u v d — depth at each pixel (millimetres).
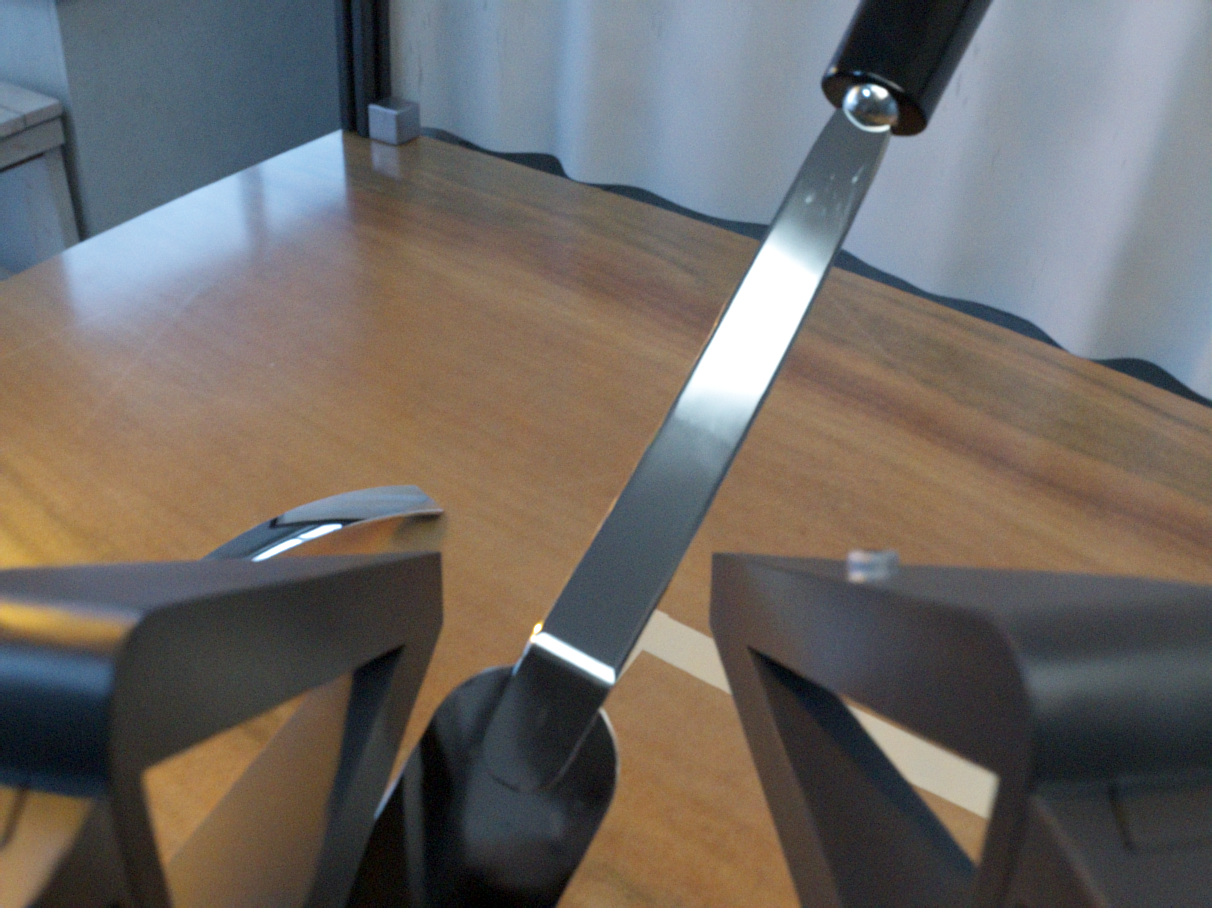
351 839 92
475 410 473
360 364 497
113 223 1088
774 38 582
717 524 422
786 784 96
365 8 678
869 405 499
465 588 383
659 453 128
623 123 665
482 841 106
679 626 375
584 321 543
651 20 619
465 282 569
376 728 100
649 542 121
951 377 527
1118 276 523
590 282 578
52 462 420
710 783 321
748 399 132
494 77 694
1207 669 52
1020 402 513
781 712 102
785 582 96
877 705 73
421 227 621
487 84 701
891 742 337
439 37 714
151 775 303
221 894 79
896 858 85
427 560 119
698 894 289
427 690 343
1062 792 51
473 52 697
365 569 95
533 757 107
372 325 526
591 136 671
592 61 640
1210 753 51
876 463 462
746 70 597
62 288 541
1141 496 456
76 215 1081
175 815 293
